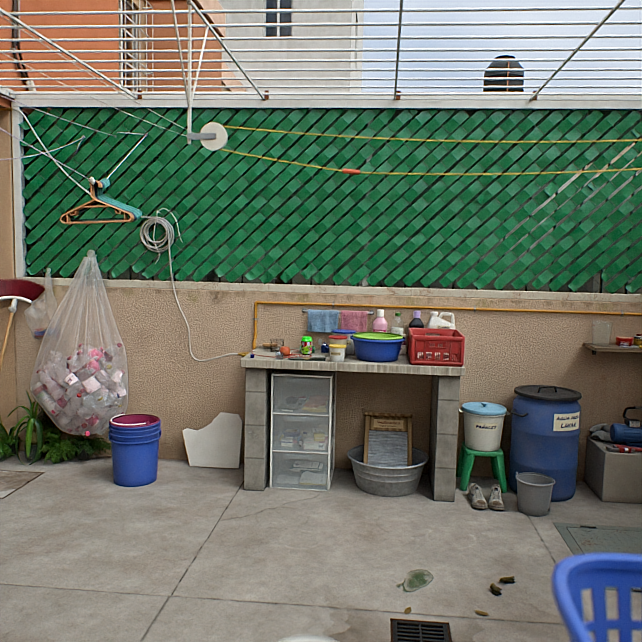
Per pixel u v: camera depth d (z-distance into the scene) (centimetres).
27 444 415.3
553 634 241.4
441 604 260.5
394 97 392.7
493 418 384.5
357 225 410.0
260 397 374.6
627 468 373.0
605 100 387.4
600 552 310.1
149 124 416.2
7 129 422.6
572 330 402.1
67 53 321.5
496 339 407.0
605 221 396.2
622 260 397.9
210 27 279.5
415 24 274.0
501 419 388.1
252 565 289.3
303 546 309.5
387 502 367.7
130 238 425.4
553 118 392.8
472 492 372.0
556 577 85.4
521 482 353.5
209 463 419.6
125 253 426.8
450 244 405.9
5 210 428.4
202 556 296.7
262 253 417.9
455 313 407.7
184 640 232.1
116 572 280.0
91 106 416.4
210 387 427.6
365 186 406.7
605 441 394.8
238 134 411.6
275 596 263.5
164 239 418.8
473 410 386.1
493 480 408.8
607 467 374.0
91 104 416.3
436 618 250.2
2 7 410.2
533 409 372.3
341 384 419.2
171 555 297.0
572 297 400.5
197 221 419.8
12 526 323.9
